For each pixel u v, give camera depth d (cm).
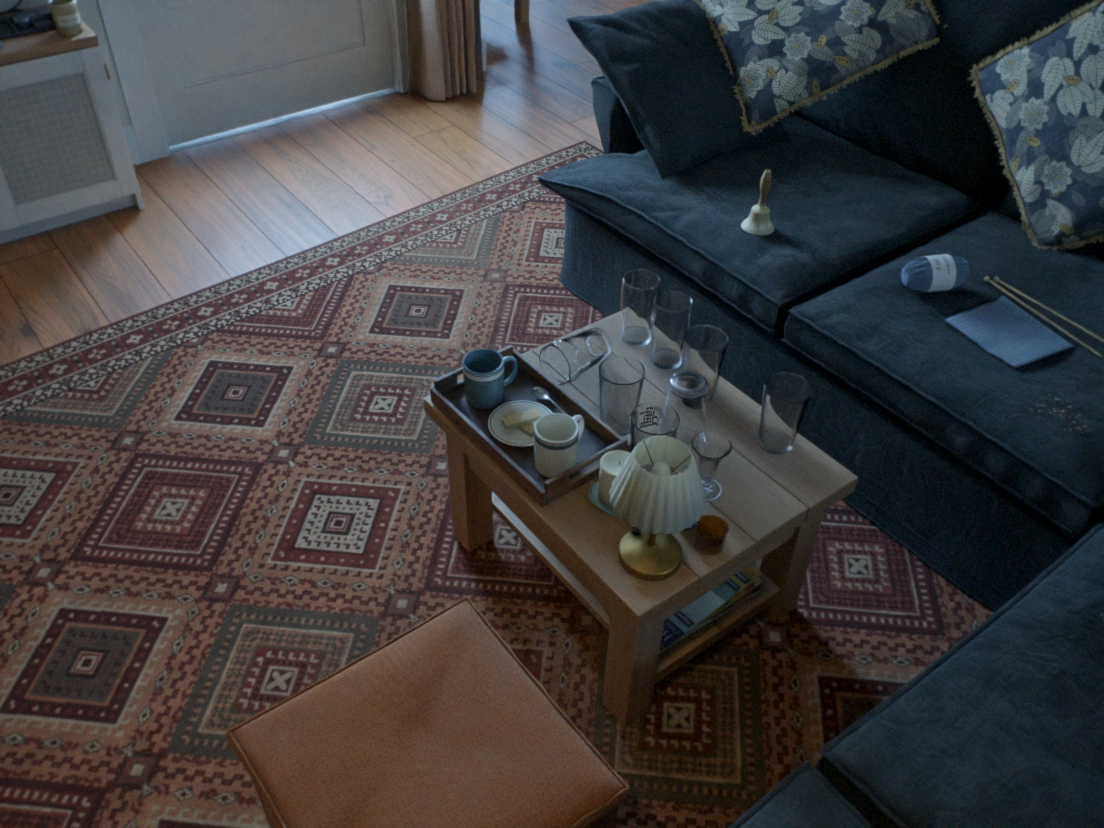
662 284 266.4
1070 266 237.1
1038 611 160.1
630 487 153.8
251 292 298.7
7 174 301.6
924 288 225.5
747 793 181.4
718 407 199.9
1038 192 241.9
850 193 264.2
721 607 197.2
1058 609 159.8
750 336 244.3
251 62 371.1
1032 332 218.5
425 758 145.7
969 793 135.6
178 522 228.4
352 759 144.1
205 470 241.3
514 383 203.0
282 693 195.1
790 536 192.1
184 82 359.3
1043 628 157.3
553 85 419.8
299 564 219.7
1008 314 222.8
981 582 214.3
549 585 216.8
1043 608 160.5
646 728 190.9
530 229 329.6
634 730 190.6
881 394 215.3
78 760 183.5
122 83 340.8
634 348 214.0
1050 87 235.0
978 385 202.9
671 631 191.9
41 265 308.5
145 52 344.4
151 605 210.5
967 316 220.3
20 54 285.1
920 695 150.2
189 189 346.3
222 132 380.1
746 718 193.1
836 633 208.7
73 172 313.3
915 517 222.6
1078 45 228.3
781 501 180.4
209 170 357.1
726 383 205.7
